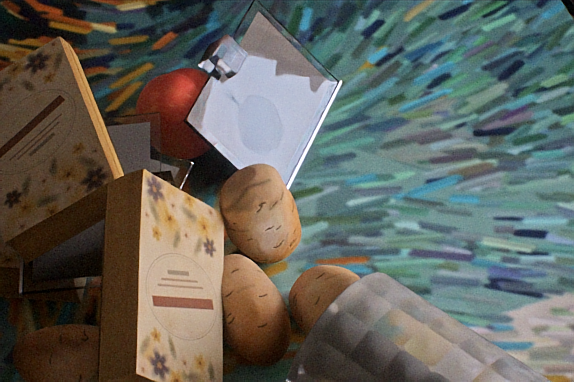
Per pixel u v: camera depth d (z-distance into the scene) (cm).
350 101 165.0
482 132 162.5
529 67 168.3
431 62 168.7
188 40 170.5
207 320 140.0
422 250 152.8
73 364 137.3
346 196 156.9
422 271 151.2
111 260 136.5
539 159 160.2
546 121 163.5
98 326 146.9
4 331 146.4
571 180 158.5
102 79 166.7
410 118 163.6
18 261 146.3
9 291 148.2
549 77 167.4
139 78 166.9
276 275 150.7
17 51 169.2
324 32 171.4
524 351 145.5
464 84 166.7
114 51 169.3
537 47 170.2
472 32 171.6
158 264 136.6
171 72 157.7
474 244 153.3
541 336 146.6
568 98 165.6
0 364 144.1
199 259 141.4
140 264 134.7
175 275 138.1
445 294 149.5
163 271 136.9
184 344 136.5
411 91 166.0
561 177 158.7
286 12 173.3
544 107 164.7
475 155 160.5
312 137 161.0
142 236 135.9
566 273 151.2
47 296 148.3
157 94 154.6
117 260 135.9
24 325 146.9
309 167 159.3
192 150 156.1
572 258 152.3
